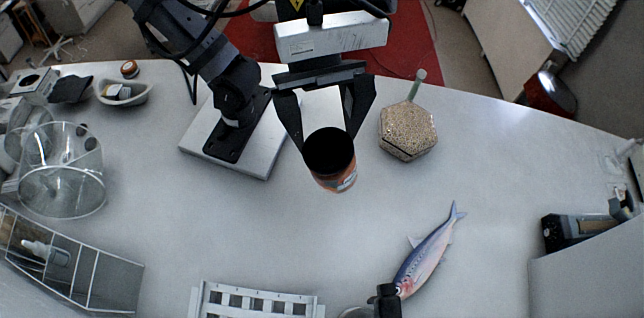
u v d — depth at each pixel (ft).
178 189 1.572
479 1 7.664
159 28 1.109
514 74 6.059
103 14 8.159
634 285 0.603
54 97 1.672
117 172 1.581
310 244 1.482
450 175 1.762
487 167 1.819
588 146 2.065
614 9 2.885
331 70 0.924
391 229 1.554
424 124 1.729
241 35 7.351
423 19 8.593
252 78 1.408
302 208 1.583
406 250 1.495
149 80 2.008
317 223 1.545
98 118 1.787
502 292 1.369
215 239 1.447
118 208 1.461
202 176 1.630
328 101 1.994
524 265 1.456
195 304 1.070
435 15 8.872
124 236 1.380
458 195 1.691
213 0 7.152
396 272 1.429
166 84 1.992
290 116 0.961
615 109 3.274
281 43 0.632
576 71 4.346
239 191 1.603
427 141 1.677
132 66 1.957
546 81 4.344
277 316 1.113
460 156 1.846
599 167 1.942
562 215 1.401
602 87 3.595
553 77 4.461
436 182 1.729
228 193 1.591
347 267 1.431
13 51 6.787
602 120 3.641
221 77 1.304
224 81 1.324
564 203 1.708
